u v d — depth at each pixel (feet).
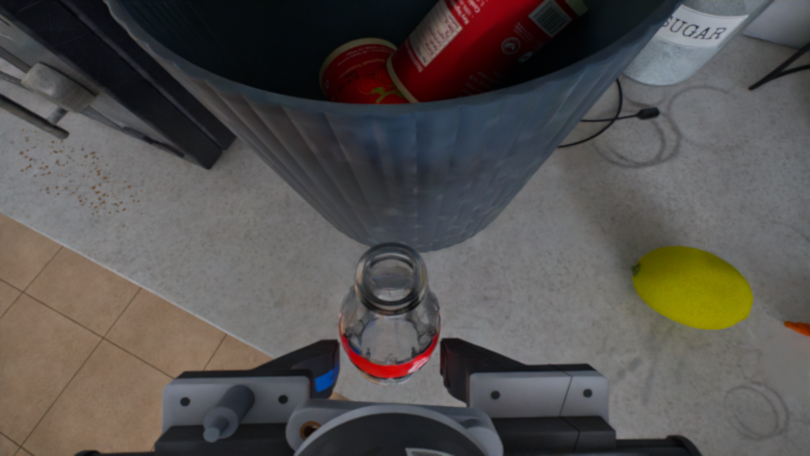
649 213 1.367
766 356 1.187
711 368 1.182
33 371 4.129
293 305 1.309
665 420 1.138
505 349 1.228
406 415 0.288
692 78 1.563
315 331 1.275
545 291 1.287
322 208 0.877
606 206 1.384
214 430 0.315
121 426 3.896
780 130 1.460
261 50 0.969
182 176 1.510
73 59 0.880
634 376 1.183
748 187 1.385
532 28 0.722
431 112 0.372
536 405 0.383
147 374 4.061
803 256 1.290
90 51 0.905
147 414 3.923
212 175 1.505
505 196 0.823
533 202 1.403
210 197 1.471
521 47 0.756
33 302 4.400
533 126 0.465
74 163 1.554
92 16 0.875
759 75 1.552
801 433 1.112
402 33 1.257
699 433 1.123
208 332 4.187
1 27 0.837
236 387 0.368
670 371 1.183
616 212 1.374
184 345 4.150
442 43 0.775
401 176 0.533
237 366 4.047
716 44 1.310
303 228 1.408
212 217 1.441
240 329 1.289
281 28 1.010
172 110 1.181
